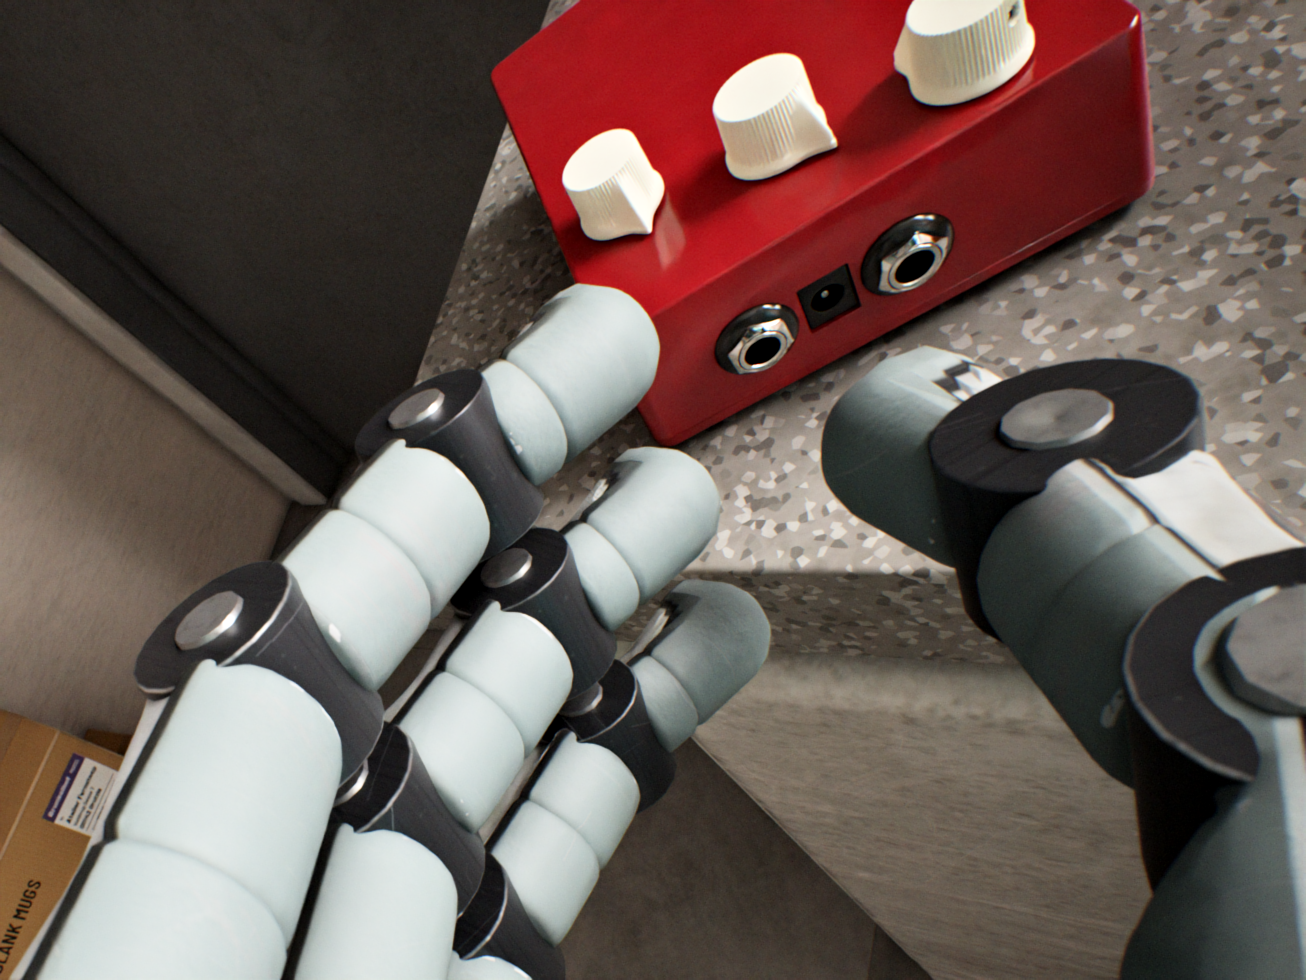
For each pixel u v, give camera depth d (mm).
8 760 1210
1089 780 216
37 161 1256
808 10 176
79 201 1309
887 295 166
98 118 1141
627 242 179
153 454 1578
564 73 217
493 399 81
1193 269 149
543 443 82
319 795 62
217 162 1147
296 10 910
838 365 181
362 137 1035
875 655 190
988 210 155
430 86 943
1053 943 405
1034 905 350
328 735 65
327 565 71
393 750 78
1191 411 60
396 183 1084
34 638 1427
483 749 81
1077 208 156
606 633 93
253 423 1602
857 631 182
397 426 82
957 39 137
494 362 83
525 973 85
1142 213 158
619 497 92
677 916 1037
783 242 157
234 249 1299
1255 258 144
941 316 172
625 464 96
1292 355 135
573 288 87
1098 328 154
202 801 55
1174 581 51
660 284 168
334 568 71
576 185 175
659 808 1105
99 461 1499
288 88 1004
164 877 51
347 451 1769
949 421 71
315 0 893
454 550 76
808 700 228
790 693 230
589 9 223
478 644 85
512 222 267
